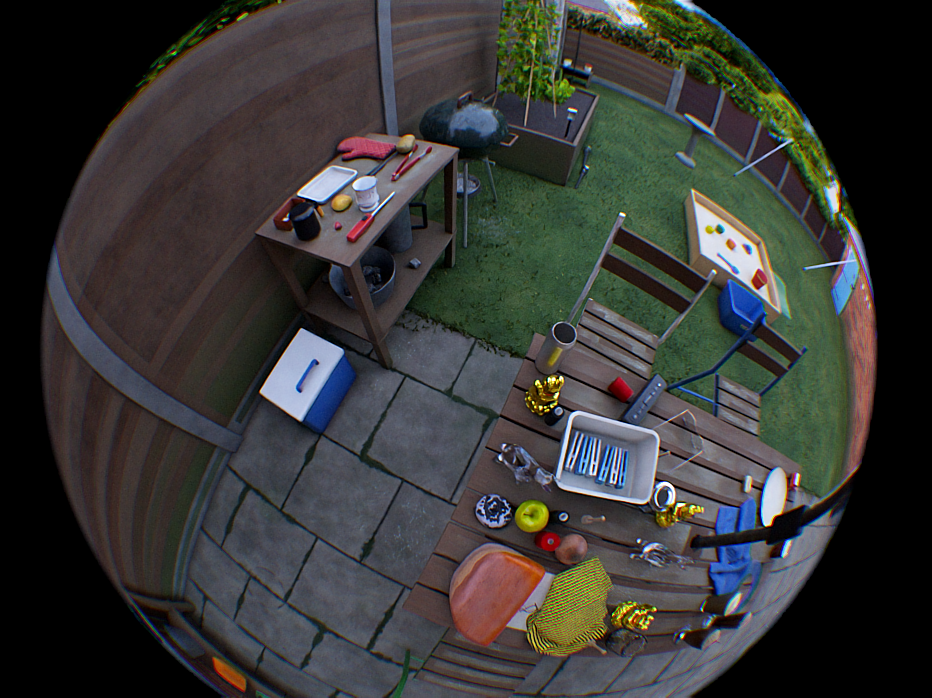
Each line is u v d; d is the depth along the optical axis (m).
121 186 0.379
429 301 1.848
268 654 0.877
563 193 2.339
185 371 0.987
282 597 1.103
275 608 1.063
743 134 3.022
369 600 1.155
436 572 0.649
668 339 1.784
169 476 0.954
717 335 1.814
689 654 0.773
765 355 0.961
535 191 2.328
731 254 2.054
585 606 0.565
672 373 1.684
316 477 1.408
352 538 1.291
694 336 1.802
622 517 0.702
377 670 0.953
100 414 0.524
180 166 0.606
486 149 1.502
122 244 0.505
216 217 0.880
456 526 0.702
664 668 0.773
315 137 1.130
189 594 0.942
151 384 0.801
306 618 1.065
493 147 1.514
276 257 1.162
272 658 0.867
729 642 0.600
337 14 0.676
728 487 0.709
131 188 0.436
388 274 1.569
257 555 1.193
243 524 1.258
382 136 1.332
